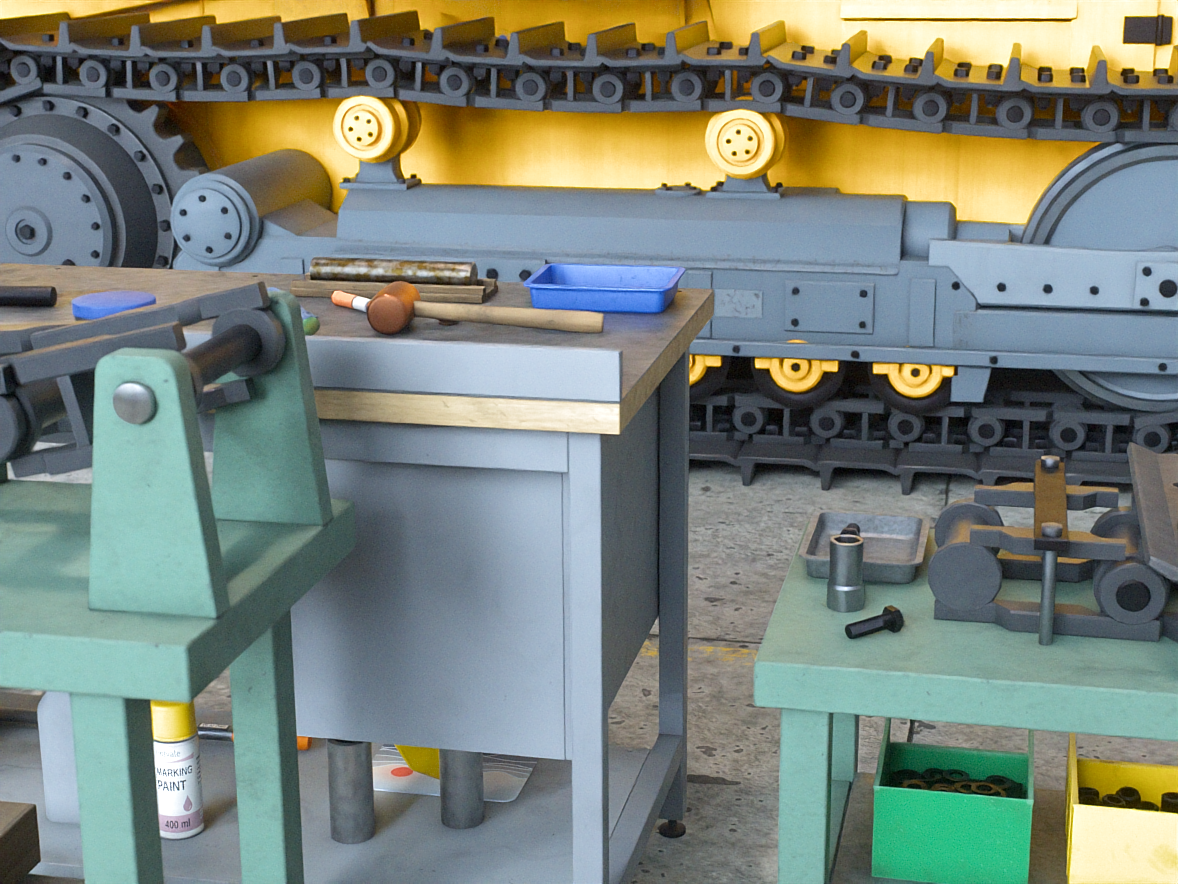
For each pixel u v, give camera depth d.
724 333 4.883
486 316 2.604
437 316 2.615
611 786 2.835
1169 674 2.256
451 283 2.827
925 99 4.683
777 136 4.845
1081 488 2.552
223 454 2.180
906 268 4.737
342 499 2.278
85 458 1.934
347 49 4.841
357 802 2.651
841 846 2.597
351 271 2.855
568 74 4.867
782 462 4.871
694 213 4.879
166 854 2.642
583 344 2.532
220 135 5.638
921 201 4.876
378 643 2.495
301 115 5.567
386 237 5.031
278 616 2.054
